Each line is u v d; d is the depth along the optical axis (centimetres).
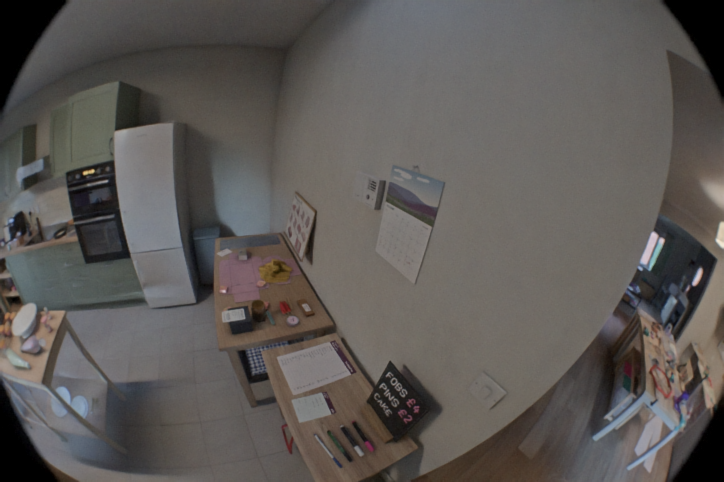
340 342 108.6
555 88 26.4
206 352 154.2
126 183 115.9
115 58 79.6
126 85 89.2
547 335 34.3
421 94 54.7
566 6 15.2
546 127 30.5
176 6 56.2
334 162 103.3
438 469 101.4
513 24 27.3
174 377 122.5
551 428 117.2
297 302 128.3
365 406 76.6
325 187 114.4
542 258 35.5
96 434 34.2
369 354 94.4
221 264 145.6
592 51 16.7
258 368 154.0
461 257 52.2
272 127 217.7
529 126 33.4
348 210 96.4
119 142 98.6
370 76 72.3
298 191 154.7
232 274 138.8
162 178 133.8
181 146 155.9
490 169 42.8
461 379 53.3
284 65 186.2
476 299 49.3
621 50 11.3
